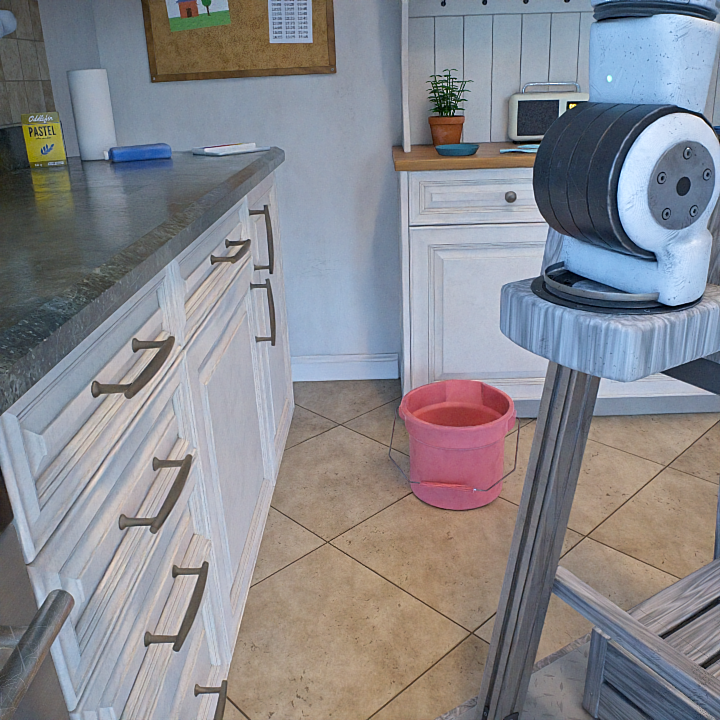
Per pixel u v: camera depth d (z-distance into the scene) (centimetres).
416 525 181.7
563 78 228.5
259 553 173.3
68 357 66.1
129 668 78.4
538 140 227.1
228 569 130.7
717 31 52.3
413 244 206.9
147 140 240.5
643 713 96.0
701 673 78.7
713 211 63.3
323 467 210.8
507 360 219.6
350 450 219.8
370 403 250.9
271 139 239.5
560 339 59.3
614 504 186.4
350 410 246.3
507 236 205.3
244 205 154.1
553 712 105.7
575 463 89.2
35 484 60.8
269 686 134.4
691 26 51.1
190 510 108.5
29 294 62.7
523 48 225.4
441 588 158.8
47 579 60.8
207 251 122.2
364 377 270.3
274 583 162.6
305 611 153.5
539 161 60.7
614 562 164.3
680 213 54.9
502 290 66.2
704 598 105.0
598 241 59.1
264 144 240.2
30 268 72.1
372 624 149.0
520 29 223.3
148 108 236.5
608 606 89.7
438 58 227.3
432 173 199.1
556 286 61.2
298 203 247.5
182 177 138.6
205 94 234.4
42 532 60.0
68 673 62.8
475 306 213.3
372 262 254.8
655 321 55.5
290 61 229.1
